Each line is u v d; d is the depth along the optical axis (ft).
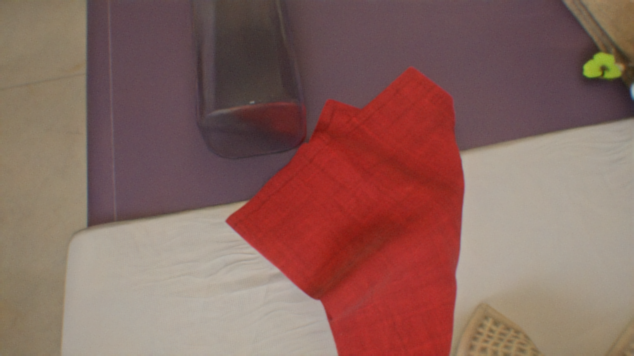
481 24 1.422
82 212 3.531
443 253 1.027
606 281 1.079
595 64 1.316
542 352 1.013
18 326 3.173
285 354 1.013
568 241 1.120
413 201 1.079
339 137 1.220
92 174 1.218
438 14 1.439
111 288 1.050
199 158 1.227
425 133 1.230
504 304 1.057
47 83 4.042
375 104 1.291
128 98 1.308
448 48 1.382
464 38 1.399
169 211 1.164
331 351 1.016
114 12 1.445
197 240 1.114
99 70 1.351
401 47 1.384
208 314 1.040
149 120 1.277
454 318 1.045
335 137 1.212
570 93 1.314
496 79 1.334
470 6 1.454
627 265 1.095
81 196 3.587
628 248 1.112
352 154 1.175
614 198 1.167
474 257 1.104
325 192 1.152
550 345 1.019
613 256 1.104
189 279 1.070
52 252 3.397
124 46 1.387
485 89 1.319
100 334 1.001
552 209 1.155
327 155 1.185
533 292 1.069
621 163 1.211
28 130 3.840
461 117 1.280
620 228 1.134
